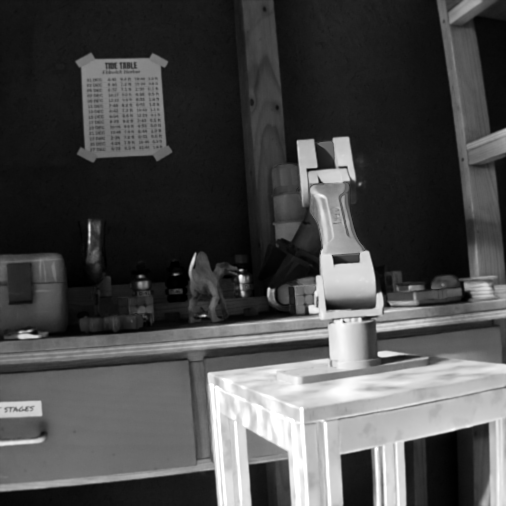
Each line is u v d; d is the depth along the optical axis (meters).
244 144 1.581
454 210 1.819
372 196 1.744
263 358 0.999
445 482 1.749
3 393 0.883
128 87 1.571
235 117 1.648
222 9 1.661
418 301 1.096
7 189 1.471
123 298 1.206
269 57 1.536
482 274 1.463
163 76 1.601
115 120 1.556
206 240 1.602
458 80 1.487
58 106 1.519
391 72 1.795
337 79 1.742
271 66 1.535
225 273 1.188
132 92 1.573
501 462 0.677
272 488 1.496
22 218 1.477
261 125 1.516
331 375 0.723
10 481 0.875
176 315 1.191
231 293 1.588
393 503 0.923
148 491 1.512
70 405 0.910
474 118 1.491
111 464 0.920
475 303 1.087
